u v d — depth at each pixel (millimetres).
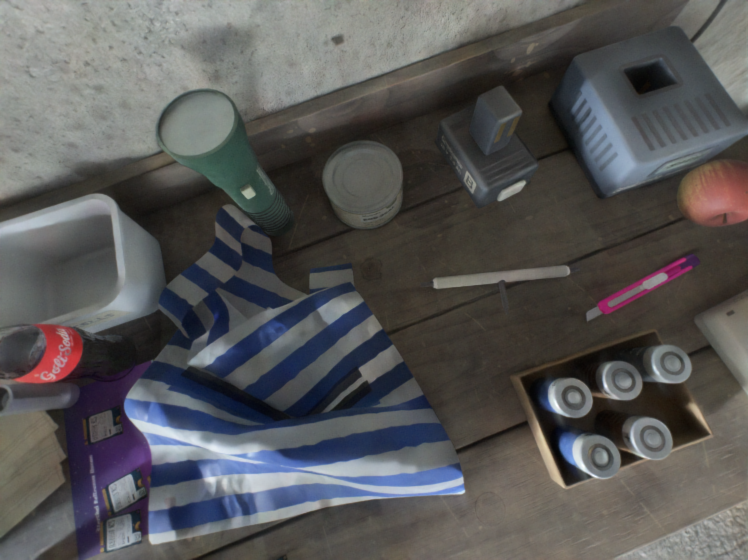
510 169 381
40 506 355
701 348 372
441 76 406
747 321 338
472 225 414
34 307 393
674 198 410
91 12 252
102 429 369
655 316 374
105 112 323
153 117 345
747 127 347
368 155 399
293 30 317
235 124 256
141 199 411
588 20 410
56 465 361
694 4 487
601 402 351
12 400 314
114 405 377
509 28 406
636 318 375
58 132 324
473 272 398
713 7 509
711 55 634
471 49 399
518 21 401
